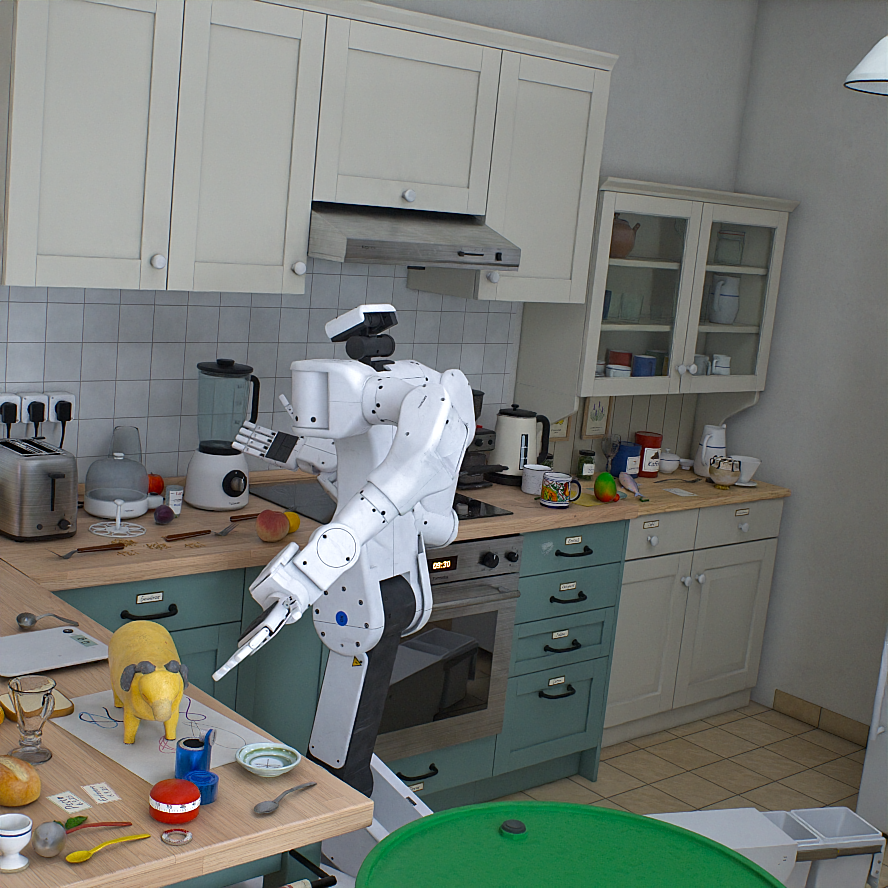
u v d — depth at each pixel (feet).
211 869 5.727
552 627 12.891
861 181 15.159
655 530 14.426
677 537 14.706
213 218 10.621
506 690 12.533
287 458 10.268
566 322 14.046
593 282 13.743
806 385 15.842
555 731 13.277
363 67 11.263
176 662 6.463
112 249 10.108
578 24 14.221
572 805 6.523
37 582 9.172
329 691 9.097
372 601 8.629
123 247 10.163
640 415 16.085
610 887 5.821
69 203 9.809
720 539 15.240
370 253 11.019
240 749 6.518
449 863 5.897
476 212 12.376
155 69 10.009
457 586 11.834
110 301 11.308
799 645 16.083
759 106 16.145
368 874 5.684
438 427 7.431
